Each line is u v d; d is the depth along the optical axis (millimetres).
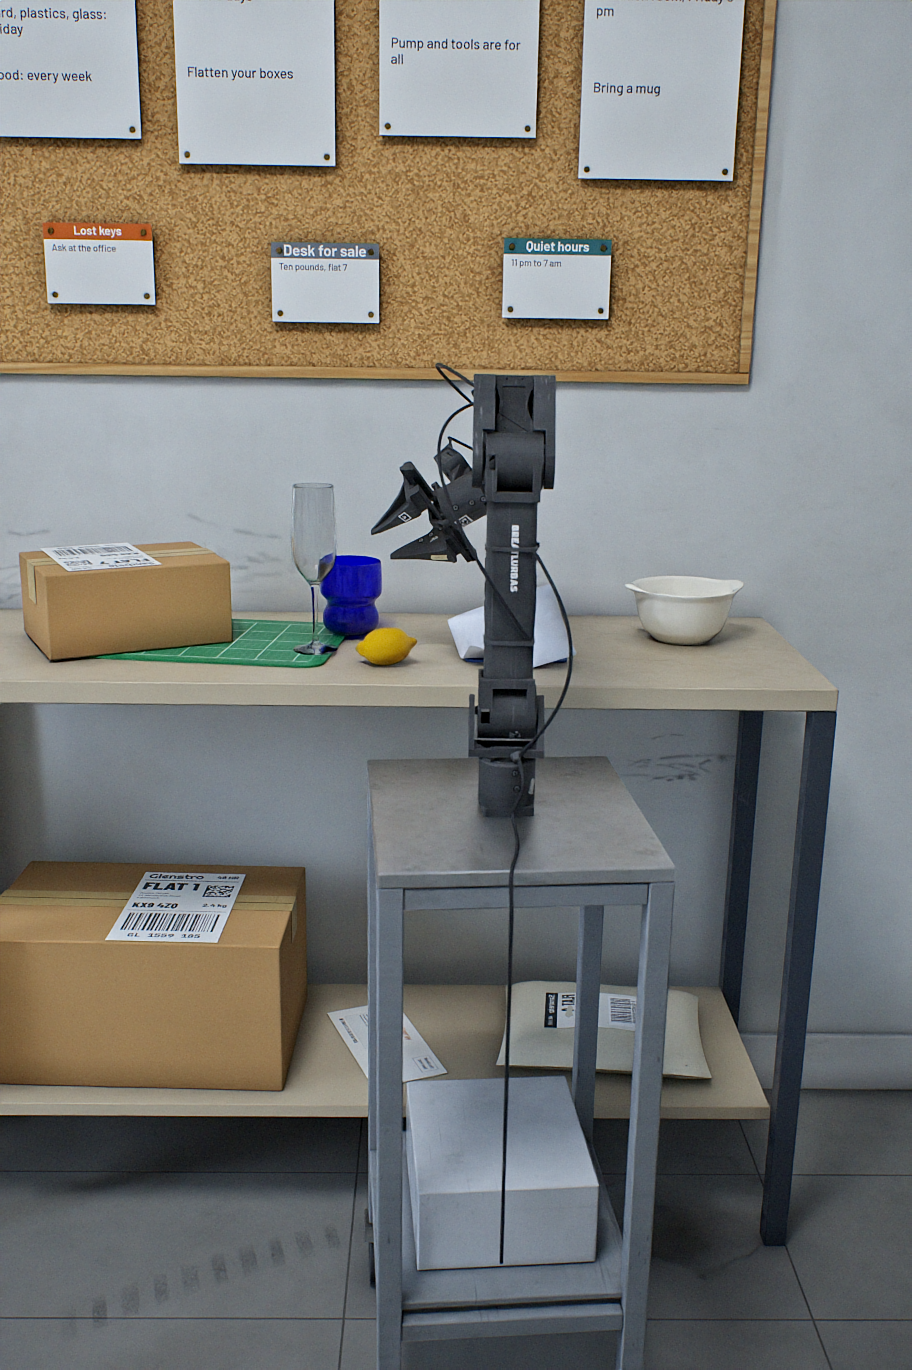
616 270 1876
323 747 2070
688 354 1909
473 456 1364
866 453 1958
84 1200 1930
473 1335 1438
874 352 1919
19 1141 2063
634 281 1880
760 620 1996
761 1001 2200
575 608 2016
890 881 2145
